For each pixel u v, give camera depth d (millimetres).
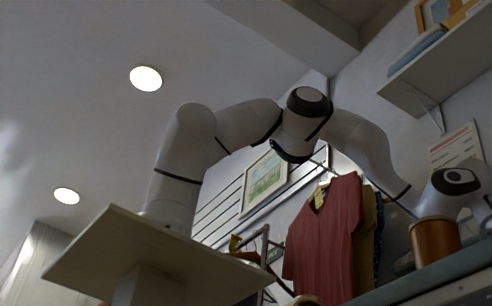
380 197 1899
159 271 969
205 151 1155
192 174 1127
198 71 3215
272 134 1361
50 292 4490
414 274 958
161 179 1106
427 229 1047
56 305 4462
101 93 3447
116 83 3364
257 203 2870
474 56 1818
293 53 2775
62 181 4246
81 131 3755
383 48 2547
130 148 3840
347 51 2728
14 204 4585
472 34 1753
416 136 2033
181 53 3124
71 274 1027
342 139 1342
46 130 3788
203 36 3013
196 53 3112
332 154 2508
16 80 3439
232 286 993
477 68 1855
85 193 4340
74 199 4399
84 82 3388
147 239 896
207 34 3000
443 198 1216
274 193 2782
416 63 1867
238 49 3056
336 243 1775
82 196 4378
